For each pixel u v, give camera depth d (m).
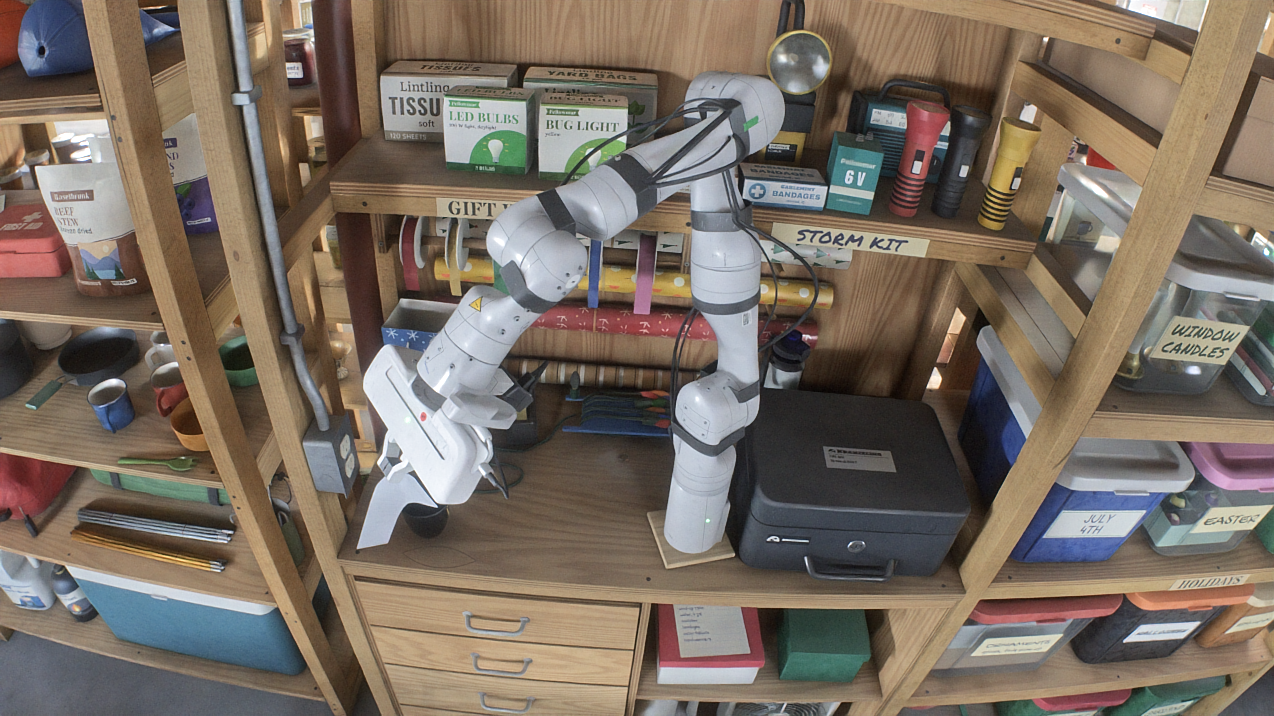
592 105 0.969
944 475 1.147
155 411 1.259
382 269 1.342
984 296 1.189
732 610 1.449
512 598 1.155
